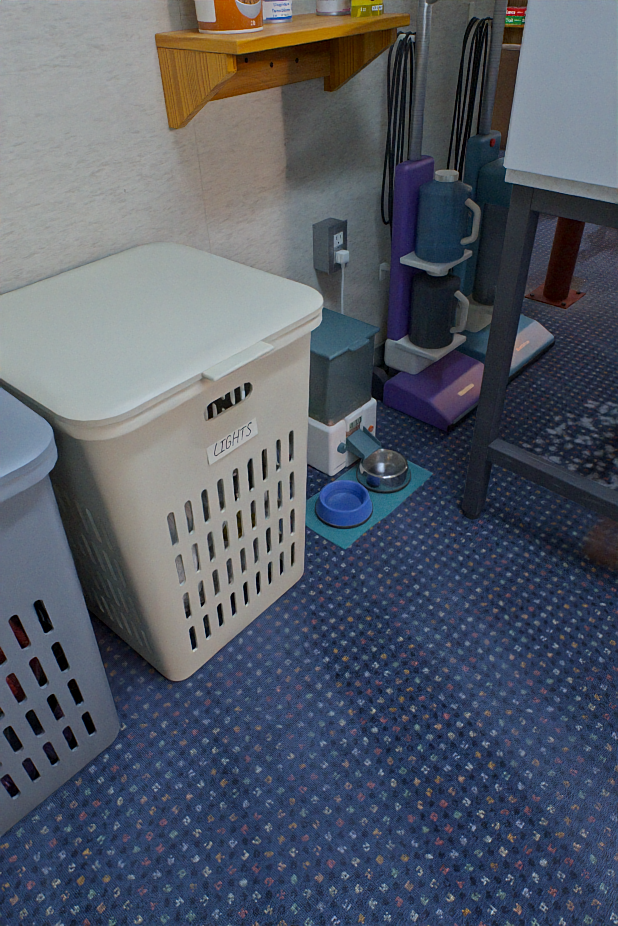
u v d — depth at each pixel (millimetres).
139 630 1110
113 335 890
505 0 1547
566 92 907
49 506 767
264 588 1241
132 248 1155
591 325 2180
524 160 991
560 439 1694
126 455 815
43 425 732
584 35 860
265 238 1440
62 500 1015
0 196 994
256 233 1414
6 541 733
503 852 936
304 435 1114
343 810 987
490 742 1064
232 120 1251
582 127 913
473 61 1686
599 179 929
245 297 974
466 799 995
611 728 1077
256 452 1024
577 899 889
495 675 1159
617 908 880
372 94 1509
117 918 887
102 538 965
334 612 1278
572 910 879
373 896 898
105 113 1063
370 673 1170
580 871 915
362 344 1433
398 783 1016
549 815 974
